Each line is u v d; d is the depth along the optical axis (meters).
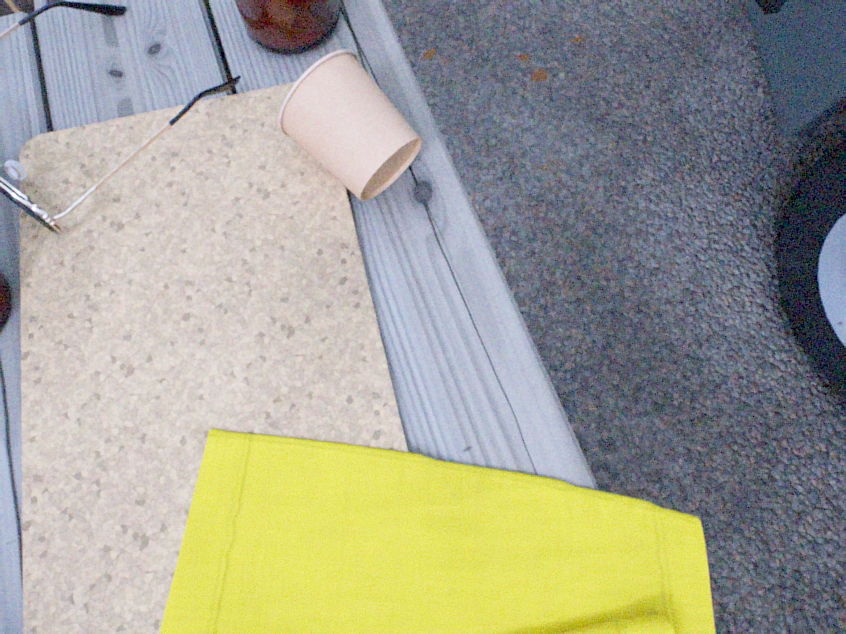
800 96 0.883
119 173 0.336
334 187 0.331
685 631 0.252
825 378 1.072
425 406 0.292
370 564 0.260
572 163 1.239
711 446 1.032
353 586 0.257
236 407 0.288
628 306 1.125
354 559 0.261
